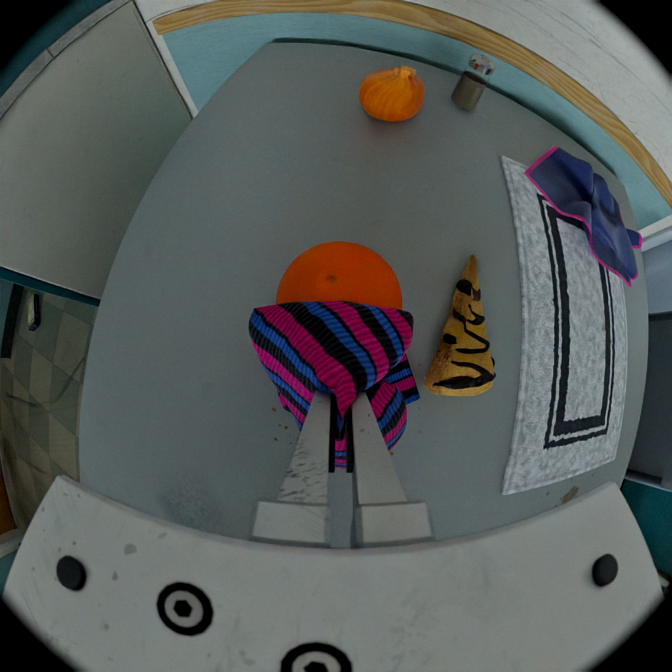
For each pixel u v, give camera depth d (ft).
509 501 0.631
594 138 0.764
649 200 0.786
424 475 0.641
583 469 0.625
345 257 0.439
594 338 0.680
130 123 1.074
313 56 0.815
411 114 0.659
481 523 0.623
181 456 0.632
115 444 0.626
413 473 0.642
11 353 2.943
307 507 0.170
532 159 0.772
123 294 0.677
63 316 3.073
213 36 0.810
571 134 0.861
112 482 0.609
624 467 0.636
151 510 0.605
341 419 0.274
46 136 0.528
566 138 0.816
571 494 0.627
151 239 0.697
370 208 0.717
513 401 0.666
